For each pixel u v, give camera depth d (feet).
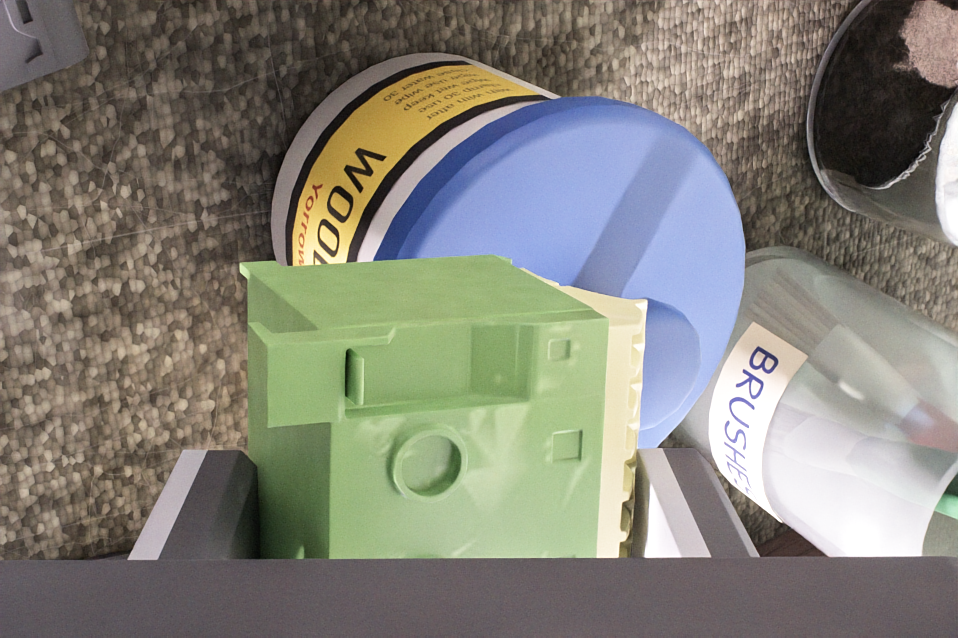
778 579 0.431
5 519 1.090
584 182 0.931
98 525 1.128
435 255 0.900
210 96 1.039
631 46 1.189
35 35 0.826
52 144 1.000
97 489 1.116
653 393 0.913
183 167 1.050
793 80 1.282
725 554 0.534
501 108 0.969
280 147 1.079
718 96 1.250
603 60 1.182
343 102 1.052
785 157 1.311
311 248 1.022
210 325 1.108
